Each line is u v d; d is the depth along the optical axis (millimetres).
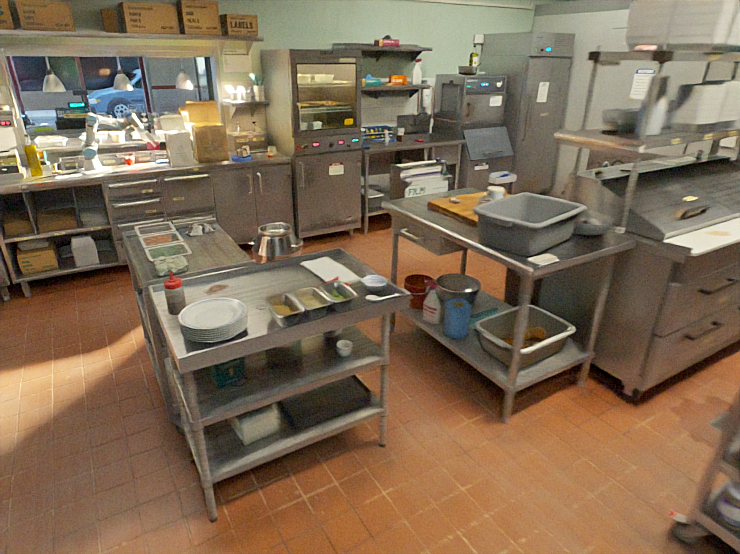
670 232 2384
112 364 2981
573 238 2429
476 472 2228
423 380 2855
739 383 2851
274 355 2065
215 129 4089
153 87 8174
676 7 2340
